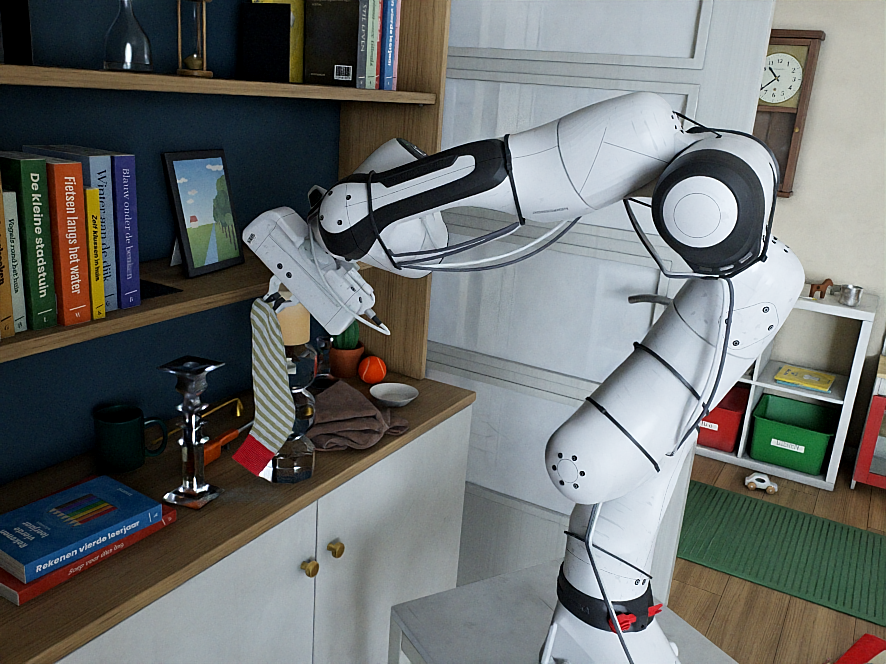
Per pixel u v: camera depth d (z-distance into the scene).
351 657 1.604
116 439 1.339
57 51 1.223
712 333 0.826
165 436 1.405
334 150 1.861
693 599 2.489
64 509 1.149
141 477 1.352
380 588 1.652
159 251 1.474
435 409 1.736
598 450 0.873
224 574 1.202
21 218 0.992
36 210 0.999
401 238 0.957
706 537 2.841
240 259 1.472
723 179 0.723
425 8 1.686
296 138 1.738
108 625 1.014
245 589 1.255
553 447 0.906
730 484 3.278
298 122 1.733
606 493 0.882
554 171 0.843
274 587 1.322
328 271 1.107
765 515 3.032
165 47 1.393
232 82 1.205
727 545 2.801
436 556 1.863
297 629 1.409
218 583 1.194
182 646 1.153
